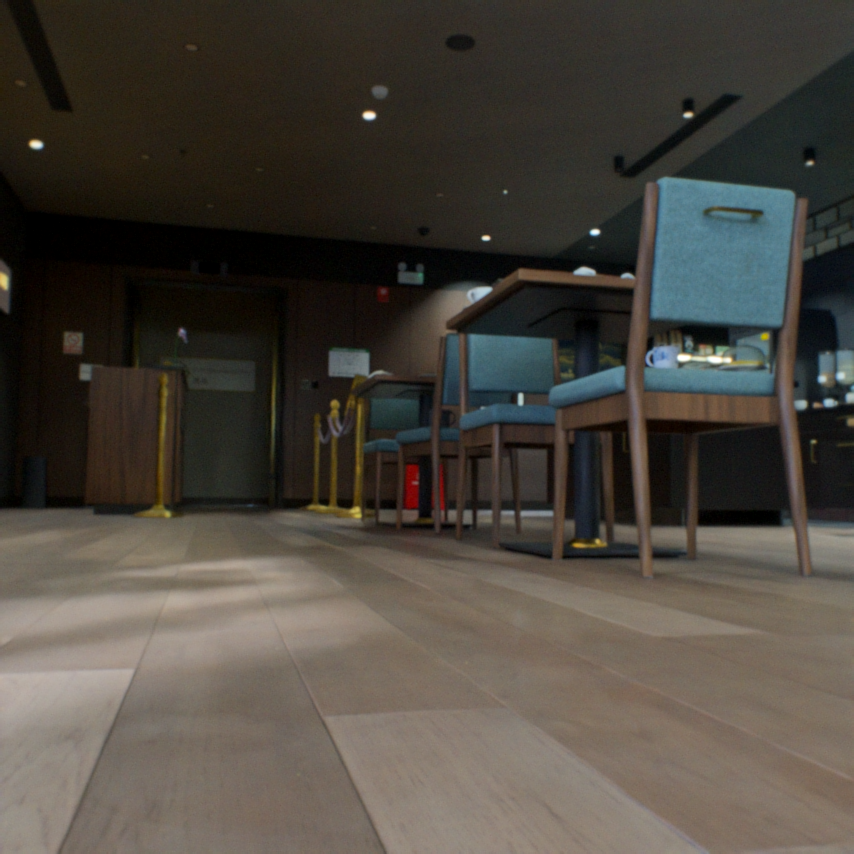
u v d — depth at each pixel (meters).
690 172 7.062
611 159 6.801
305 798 0.479
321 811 0.460
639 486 1.827
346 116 6.081
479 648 0.948
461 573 1.843
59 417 8.208
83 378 8.125
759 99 5.776
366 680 0.781
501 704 0.698
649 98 5.765
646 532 1.807
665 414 1.898
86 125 6.308
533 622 1.146
